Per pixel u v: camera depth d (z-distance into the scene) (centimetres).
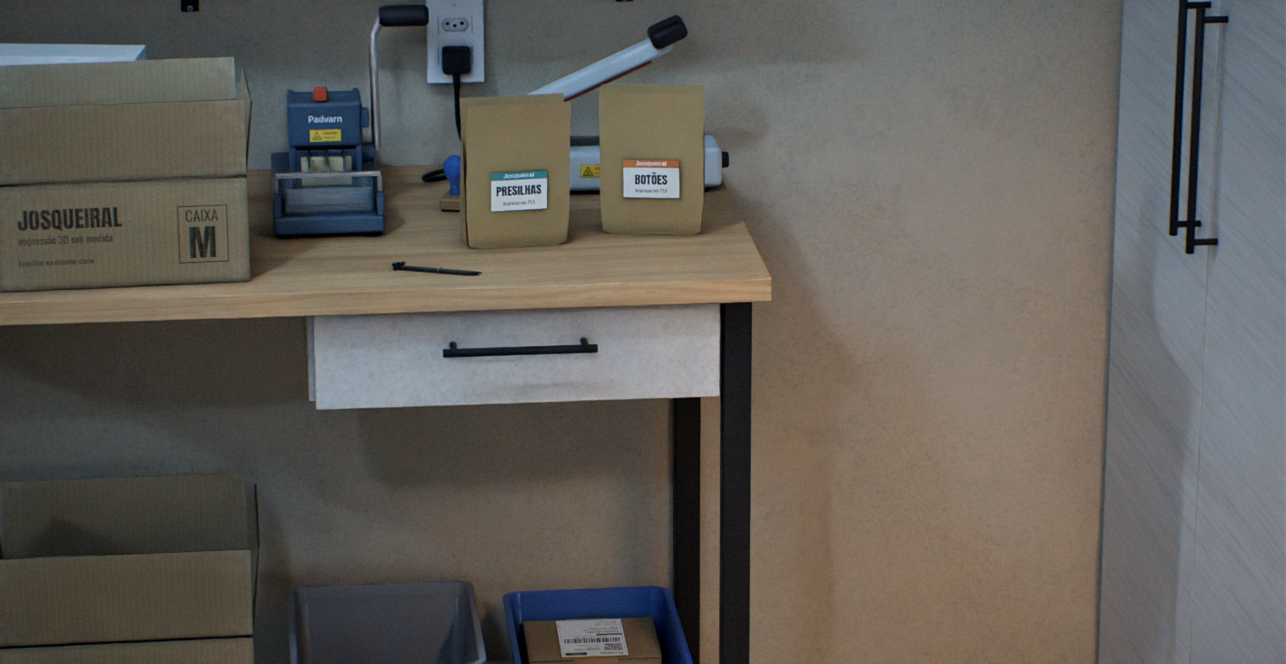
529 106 460.8
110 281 450.8
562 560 527.2
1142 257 498.6
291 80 502.4
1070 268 522.1
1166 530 490.2
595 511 525.5
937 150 514.8
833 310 520.3
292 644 492.8
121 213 448.5
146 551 506.3
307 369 469.6
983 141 515.1
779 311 519.5
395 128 505.9
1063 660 540.0
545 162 464.4
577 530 526.1
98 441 514.8
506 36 503.6
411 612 515.0
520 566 526.8
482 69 501.2
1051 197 518.6
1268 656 441.9
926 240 518.6
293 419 516.8
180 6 497.8
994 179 517.0
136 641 509.5
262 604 524.5
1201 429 470.0
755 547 529.7
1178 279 479.3
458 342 456.2
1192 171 455.6
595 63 491.2
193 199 449.3
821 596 533.0
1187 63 471.0
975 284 521.3
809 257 517.6
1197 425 472.0
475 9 498.6
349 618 514.3
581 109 507.8
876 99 511.7
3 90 463.3
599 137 493.2
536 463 522.5
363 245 469.1
